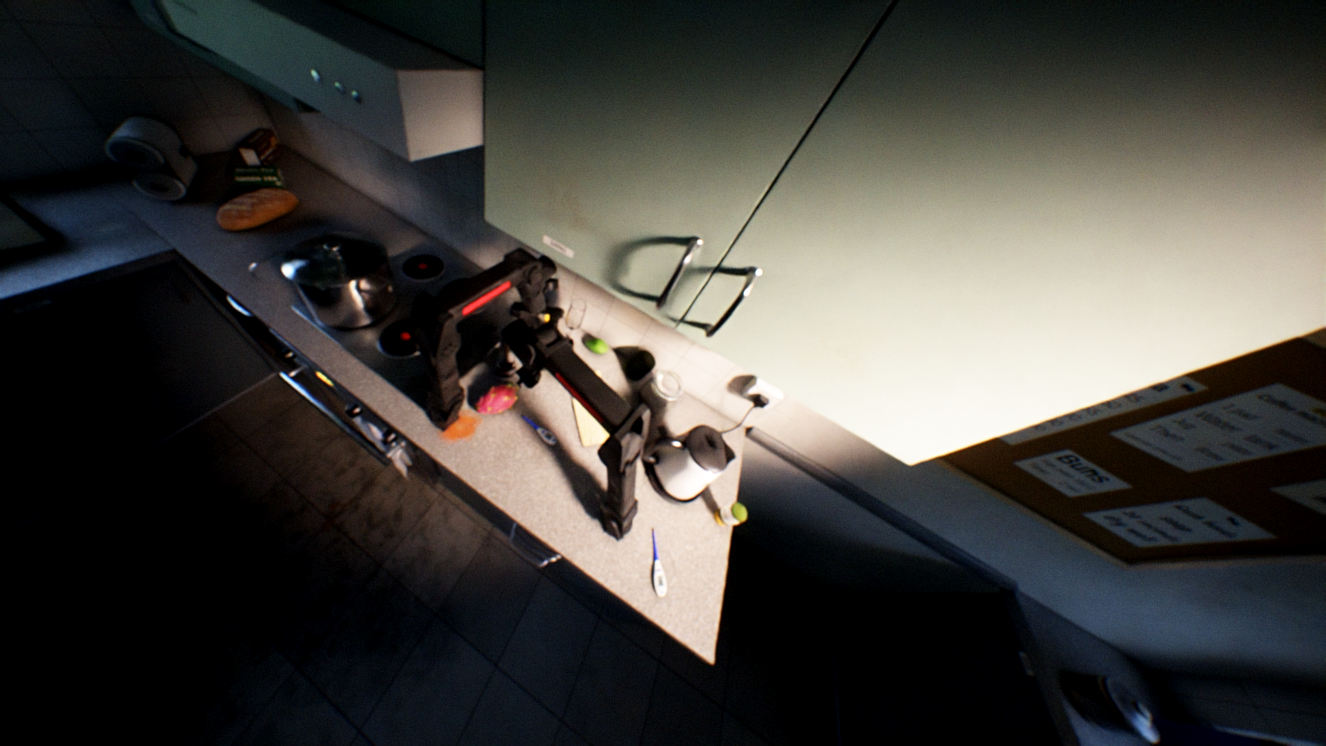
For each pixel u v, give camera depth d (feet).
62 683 2.715
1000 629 3.021
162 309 3.316
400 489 4.491
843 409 1.567
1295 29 0.577
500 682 3.482
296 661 3.184
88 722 2.628
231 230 3.438
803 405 3.006
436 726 3.151
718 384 3.342
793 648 4.422
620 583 2.235
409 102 1.229
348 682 3.187
